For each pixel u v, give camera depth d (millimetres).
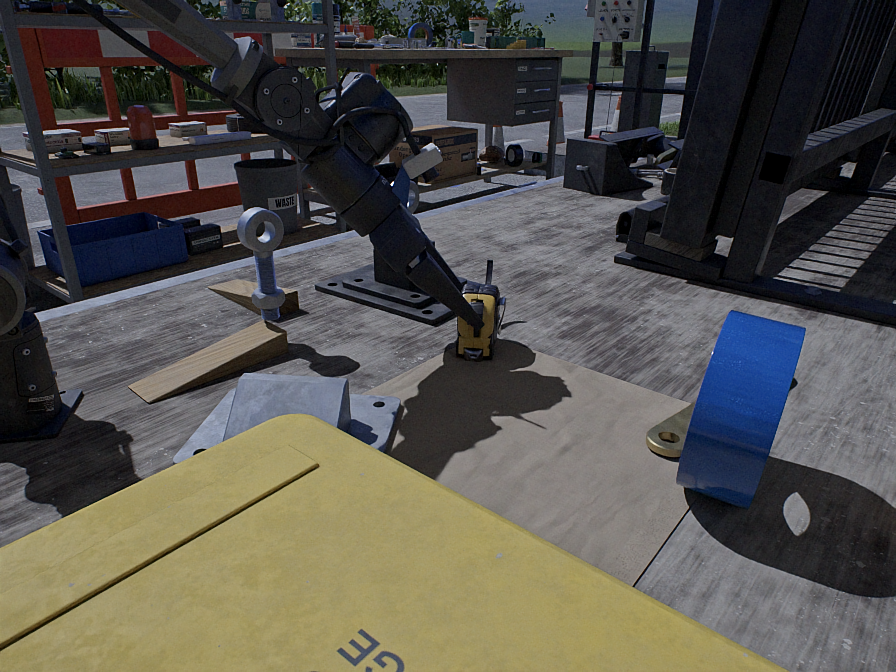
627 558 410
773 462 509
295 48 3019
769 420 386
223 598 227
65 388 606
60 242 2054
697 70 4088
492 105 3843
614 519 444
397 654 207
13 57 1827
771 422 386
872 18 1249
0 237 2322
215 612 221
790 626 364
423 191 3410
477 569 241
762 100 779
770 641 355
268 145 2538
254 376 526
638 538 427
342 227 2950
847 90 1314
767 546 423
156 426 548
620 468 497
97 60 2746
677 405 586
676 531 435
